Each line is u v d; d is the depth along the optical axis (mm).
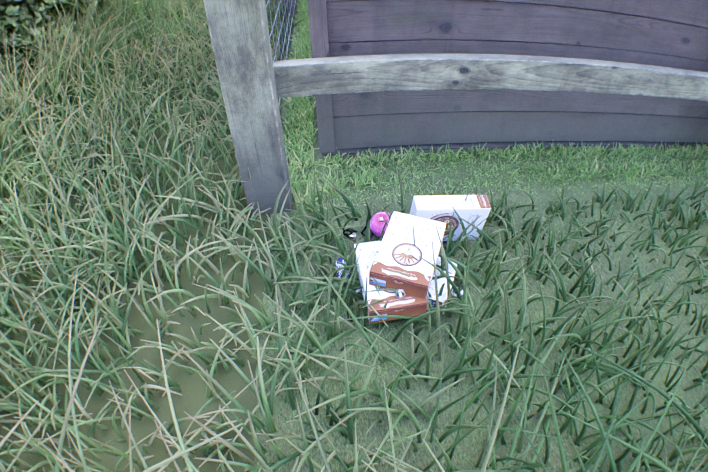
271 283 1051
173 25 2191
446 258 995
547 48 1186
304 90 1048
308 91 1051
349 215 1214
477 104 1319
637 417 756
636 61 1210
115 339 922
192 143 1437
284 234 1132
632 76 1046
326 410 768
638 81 1057
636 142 1465
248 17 834
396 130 1374
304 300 946
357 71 1022
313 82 1035
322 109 1284
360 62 1006
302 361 845
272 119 1015
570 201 1218
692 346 856
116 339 923
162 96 1606
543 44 1177
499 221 1152
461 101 1309
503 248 1035
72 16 1898
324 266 1056
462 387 844
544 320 815
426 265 900
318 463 744
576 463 707
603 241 1114
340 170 1361
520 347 811
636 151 1407
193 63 1851
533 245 1113
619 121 1380
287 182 1117
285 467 738
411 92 1281
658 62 1210
